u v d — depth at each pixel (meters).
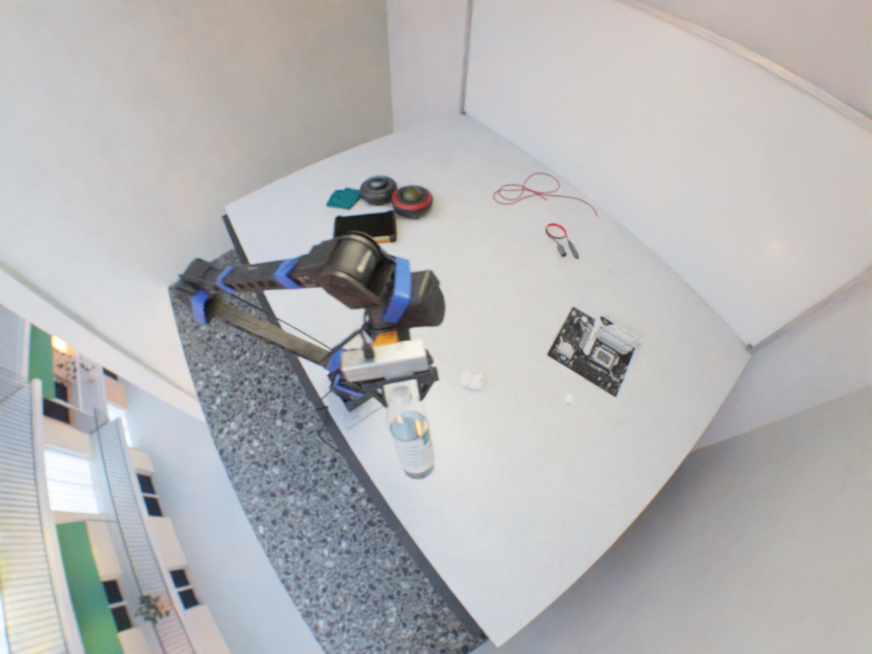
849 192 0.542
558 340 1.002
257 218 1.247
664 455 0.836
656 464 0.825
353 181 1.347
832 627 0.341
